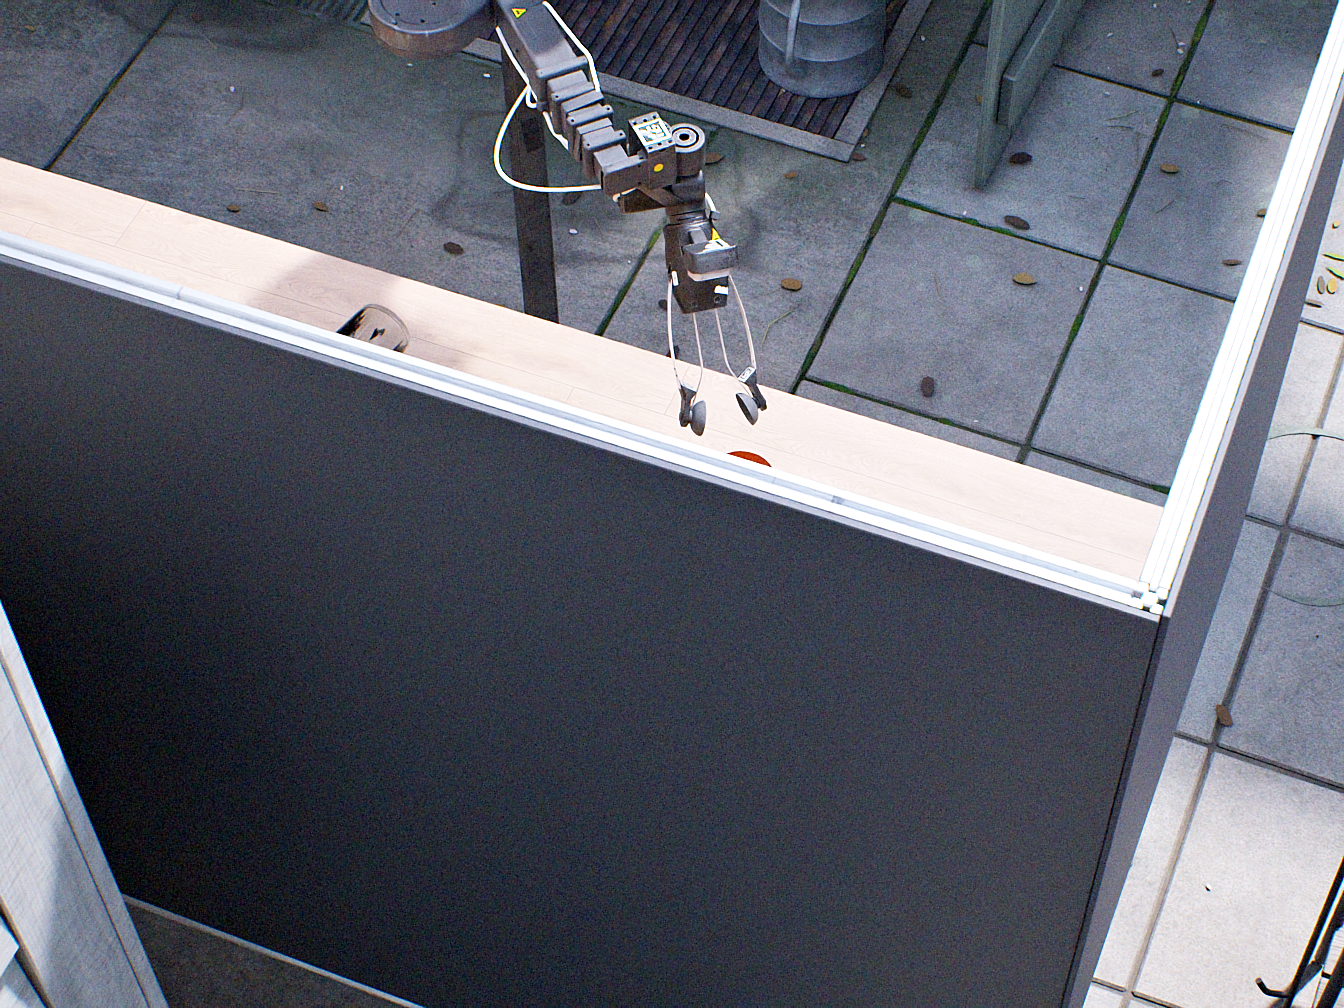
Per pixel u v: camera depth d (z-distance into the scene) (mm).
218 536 1865
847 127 4200
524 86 3005
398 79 4262
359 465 1716
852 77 4221
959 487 2837
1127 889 3370
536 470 1642
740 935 2065
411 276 3996
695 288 2723
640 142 2613
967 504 2823
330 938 2396
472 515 1713
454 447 1656
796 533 1591
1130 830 2130
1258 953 3315
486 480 1673
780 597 1654
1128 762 1667
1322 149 1769
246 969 3273
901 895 1911
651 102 4227
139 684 2114
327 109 4217
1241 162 4185
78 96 4230
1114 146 4200
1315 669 3584
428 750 2010
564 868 2087
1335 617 3638
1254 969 3301
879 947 1992
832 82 4214
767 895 1991
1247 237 4083
